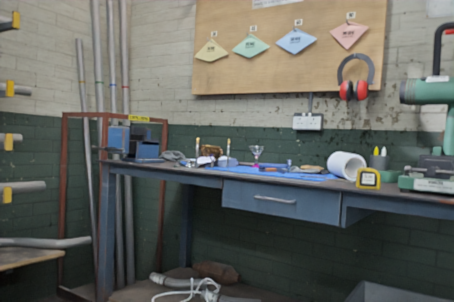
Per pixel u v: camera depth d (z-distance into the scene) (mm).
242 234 2205
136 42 2667
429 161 1103
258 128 2136
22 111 2115
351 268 1860
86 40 2416
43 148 2233
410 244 1712
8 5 2012
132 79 2695
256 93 2140
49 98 2240
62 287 2325
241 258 2212
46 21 2190
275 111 2076
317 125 1897
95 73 2381
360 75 1757
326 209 1220
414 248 1703
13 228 2123
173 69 2480
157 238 2521
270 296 1998
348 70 1787
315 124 1902
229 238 2256
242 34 2106
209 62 2235
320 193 1231
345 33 1768
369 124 1803
